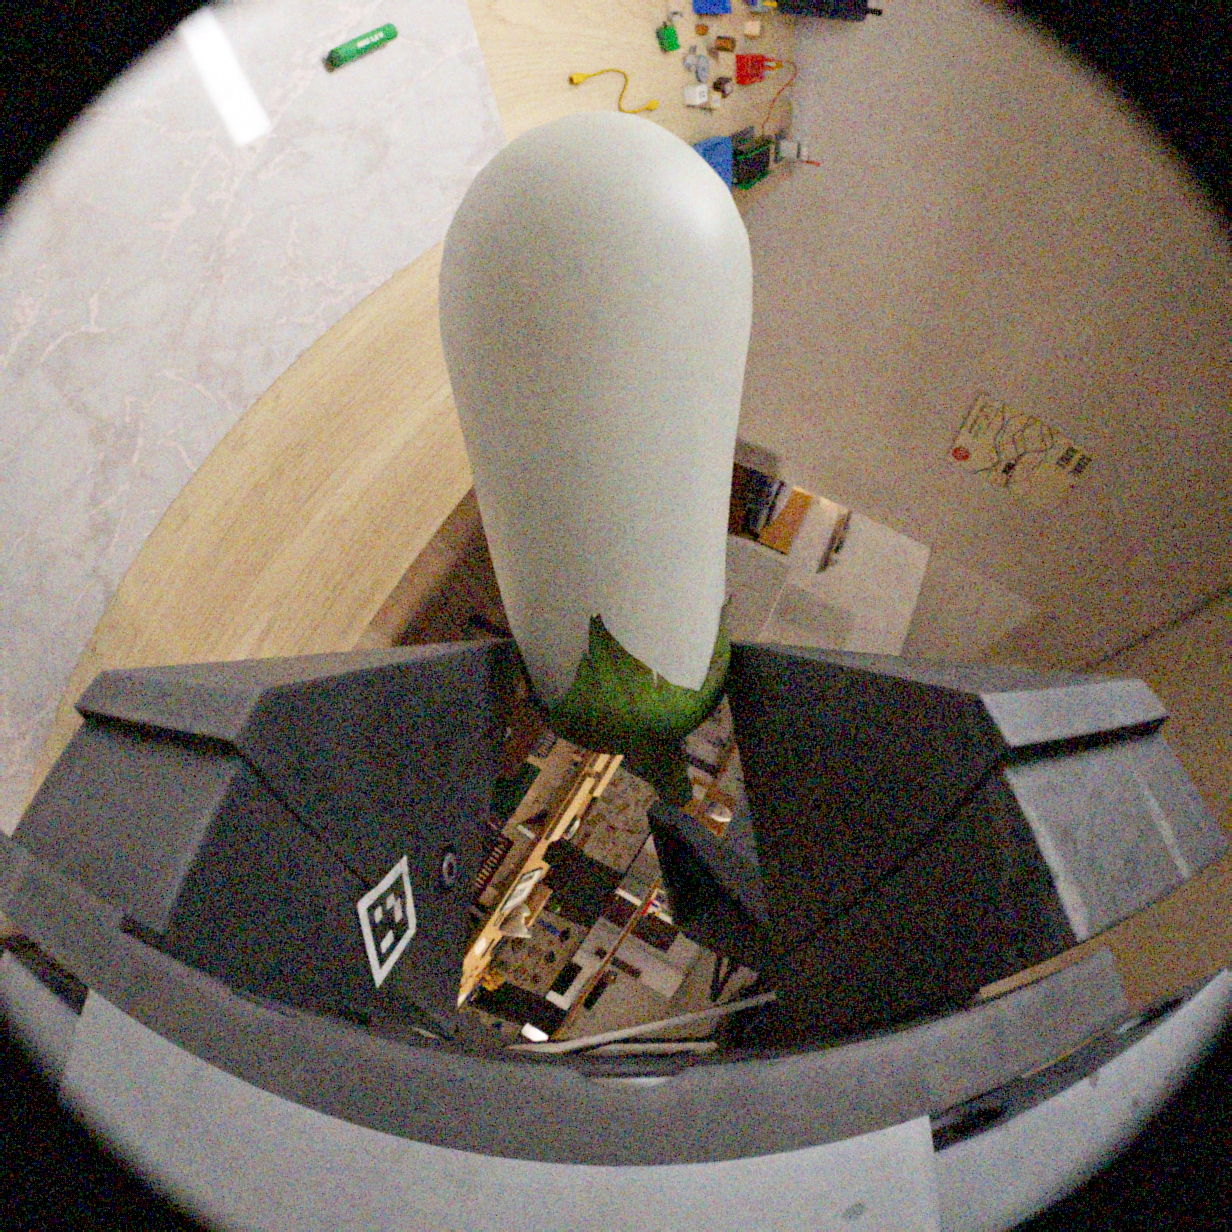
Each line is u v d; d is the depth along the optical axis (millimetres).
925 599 4638
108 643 197
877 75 467
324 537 338
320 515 325
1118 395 696
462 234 72
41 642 152
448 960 62
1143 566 967
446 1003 58
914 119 514
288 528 303
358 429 320
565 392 75
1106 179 353
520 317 71
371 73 151
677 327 73
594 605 87
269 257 189
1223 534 657
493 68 208
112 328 131
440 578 1628
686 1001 3687
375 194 218
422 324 319
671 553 86
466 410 87
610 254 65
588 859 1945
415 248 271
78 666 180
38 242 70
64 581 159
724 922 160
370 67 147
